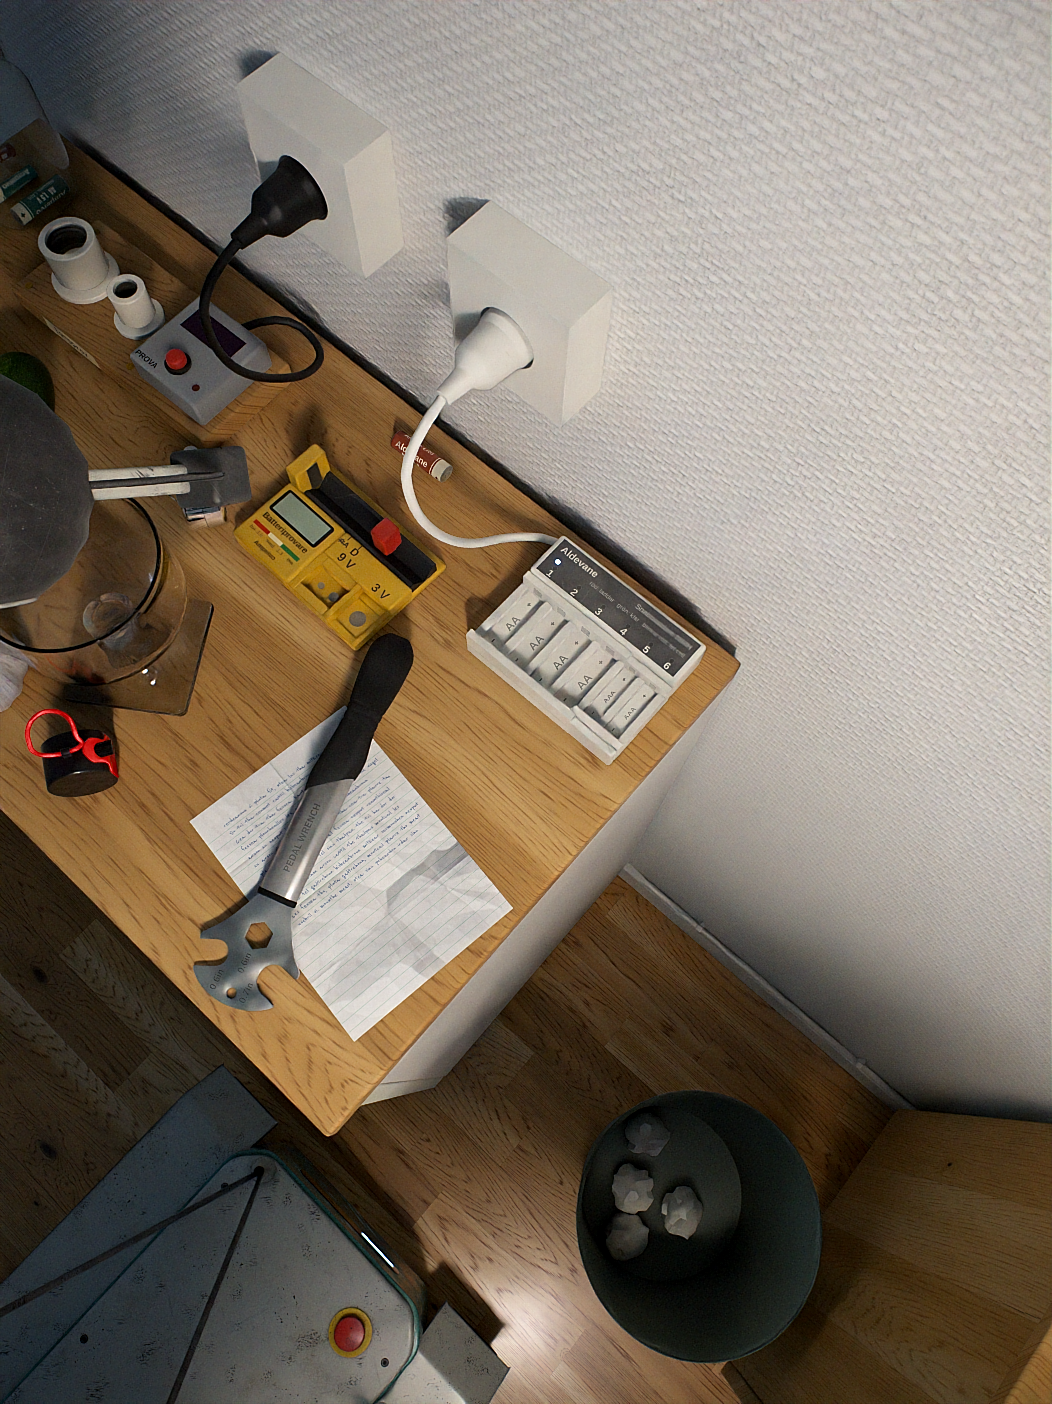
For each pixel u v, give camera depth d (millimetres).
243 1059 1424
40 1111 1398
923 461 469
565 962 1473
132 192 844
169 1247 1148
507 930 651
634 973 1469
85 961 1465
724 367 517
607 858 971
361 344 796
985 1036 974
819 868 949
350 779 661
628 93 430
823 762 776
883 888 878
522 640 700
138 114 769
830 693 690
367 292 725
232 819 671
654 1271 1340
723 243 455
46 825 668
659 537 694
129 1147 1385
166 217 837
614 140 455
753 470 564
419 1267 1342
